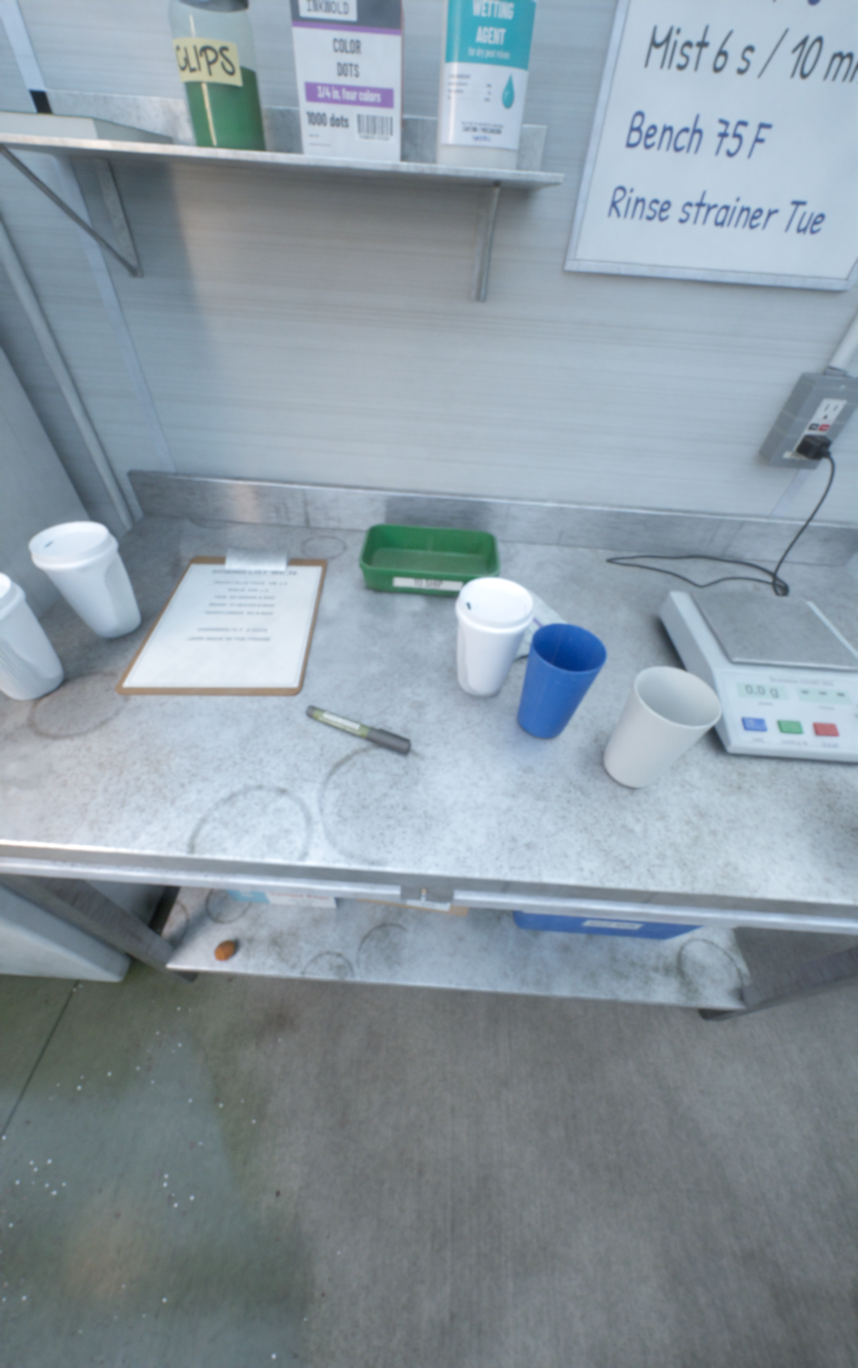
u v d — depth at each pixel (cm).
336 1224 85.6
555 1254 84.5
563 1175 91.5
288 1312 78.6
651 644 68.3
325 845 44.5
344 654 63.4
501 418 74.2
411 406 73.7
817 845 47.2
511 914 106.4
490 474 80.8
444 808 47.9
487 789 49.8
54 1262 81.0
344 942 100.6
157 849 43.4
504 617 50.5
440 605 72.3
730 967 101.1
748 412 71.8
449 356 68.5
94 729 52.6
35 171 56.9
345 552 81.8
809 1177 93.1
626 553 86.7
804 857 46.2
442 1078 100.8
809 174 53.1
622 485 81.0
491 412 73.7
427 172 41.9
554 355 67.8
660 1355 77.5
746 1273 84.1
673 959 101.6
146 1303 78.5
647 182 54.2
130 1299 78.7
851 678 57.6
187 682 57.8
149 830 44.7
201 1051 101.8
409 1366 75.5
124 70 50.9
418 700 58.2
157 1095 96.5
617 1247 85.4
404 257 60.9
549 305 63.7
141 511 89.4
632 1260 84.5
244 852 43.6
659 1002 96.1
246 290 64.2
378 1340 77.1
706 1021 110.5
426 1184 89.7
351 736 53.8
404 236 59.4
